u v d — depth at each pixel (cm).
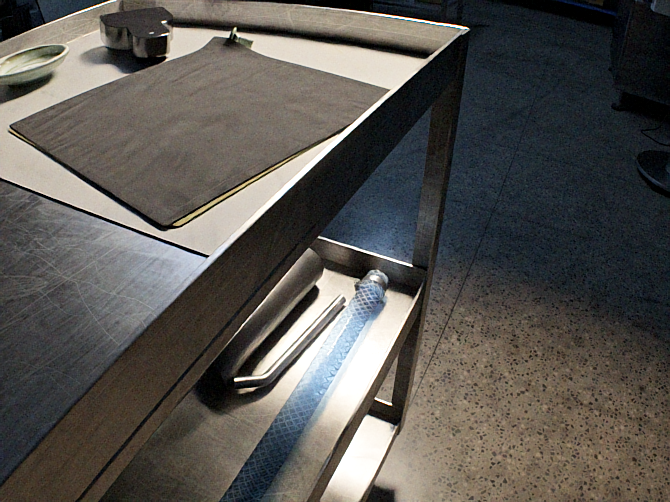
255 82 42.3
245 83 42.1
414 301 63.2
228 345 54.7
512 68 295.1
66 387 18.2
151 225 26.3
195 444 50.5
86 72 46.7
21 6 169.0
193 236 25.7
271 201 22.2
